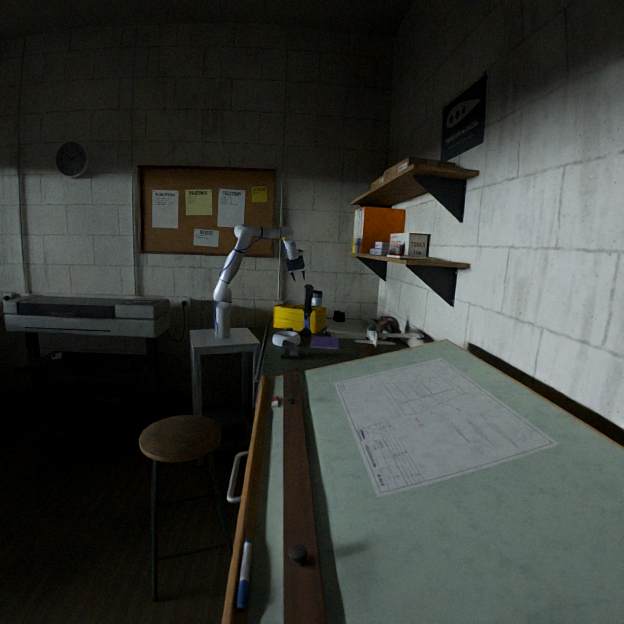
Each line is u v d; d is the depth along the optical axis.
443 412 0.897
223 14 2.270
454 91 1.551
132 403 2.932
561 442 0.668
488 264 1.301
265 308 2.833
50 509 1.637
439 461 0.715
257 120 2.537
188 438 1.316
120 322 2.336
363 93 2.539
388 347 2.071
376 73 2.513
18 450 2.094
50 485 1.819
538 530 0.488
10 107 2.375
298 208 2.689
